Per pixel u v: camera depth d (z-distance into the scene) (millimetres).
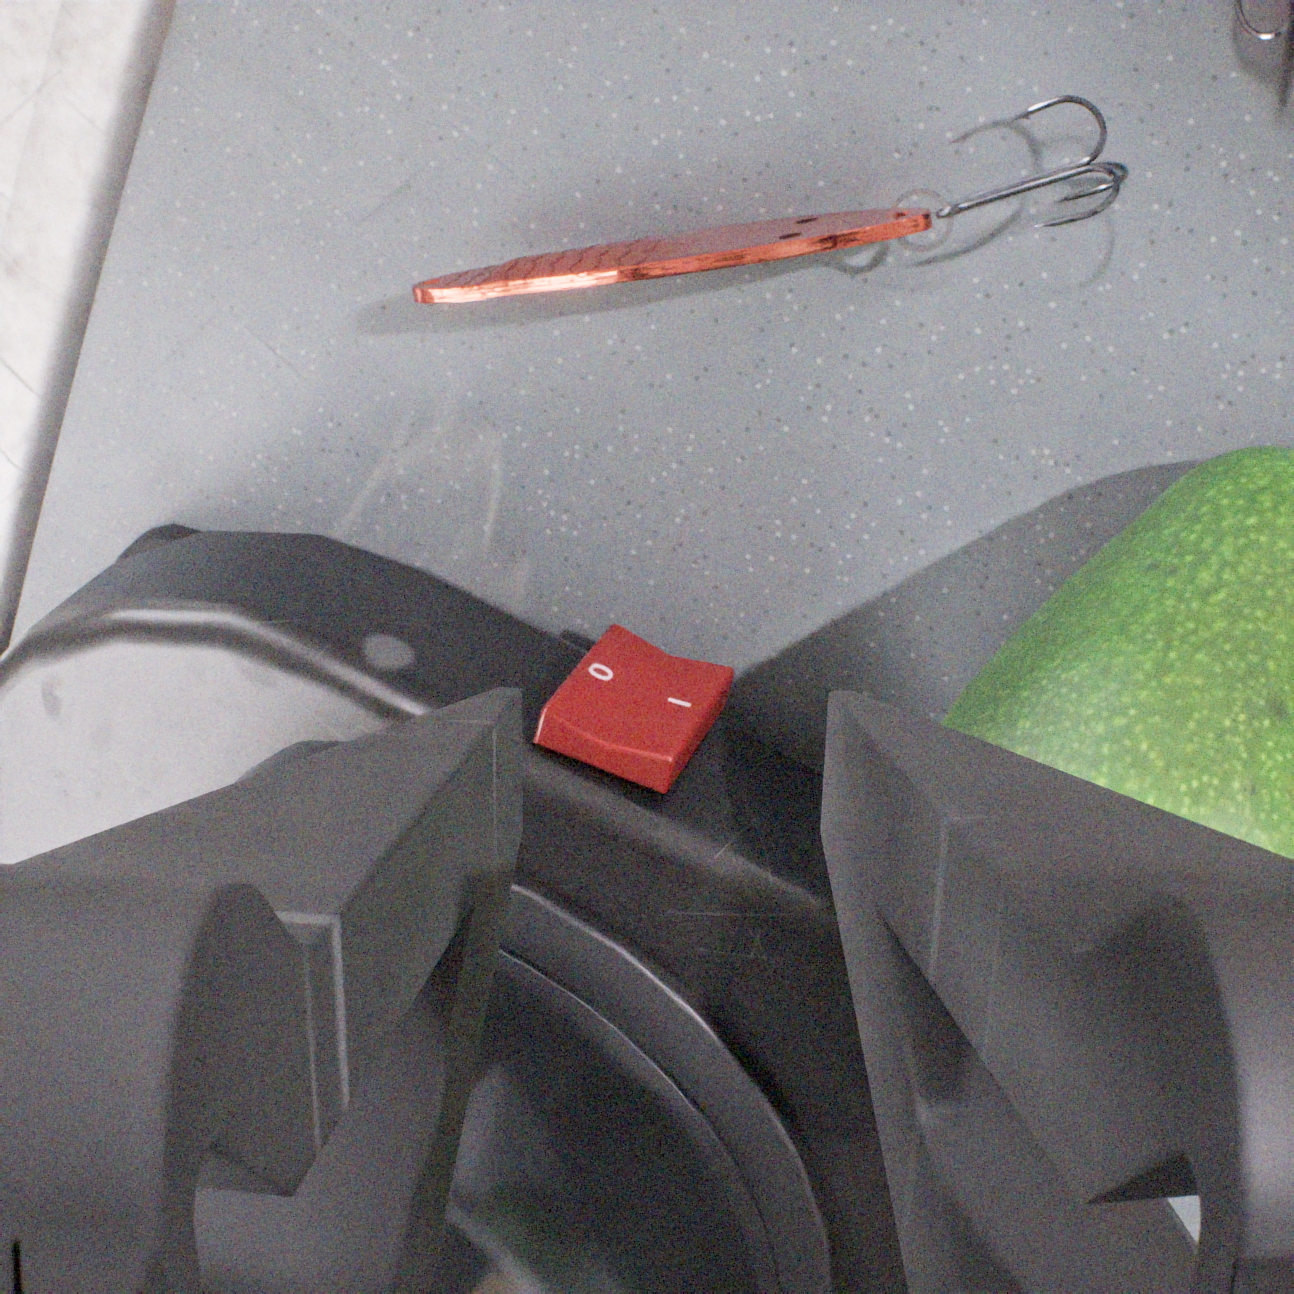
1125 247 298
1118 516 314
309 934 94
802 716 345
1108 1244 114
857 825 137
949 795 119
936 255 307
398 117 323
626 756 312
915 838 121
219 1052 78
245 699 324
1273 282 293
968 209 292
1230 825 257
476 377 338
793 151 307
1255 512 277
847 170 306
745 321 320
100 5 326
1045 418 312
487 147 321
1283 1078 72
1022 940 99
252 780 119
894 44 296
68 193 342
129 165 341
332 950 95
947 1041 124
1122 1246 114
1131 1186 86
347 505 355
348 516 356
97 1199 72
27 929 75
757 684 345
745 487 331
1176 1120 78
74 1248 72
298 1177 91
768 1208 330
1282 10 277
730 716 349
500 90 317
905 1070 124
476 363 337
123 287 351
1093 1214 116
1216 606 269
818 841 321
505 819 142
